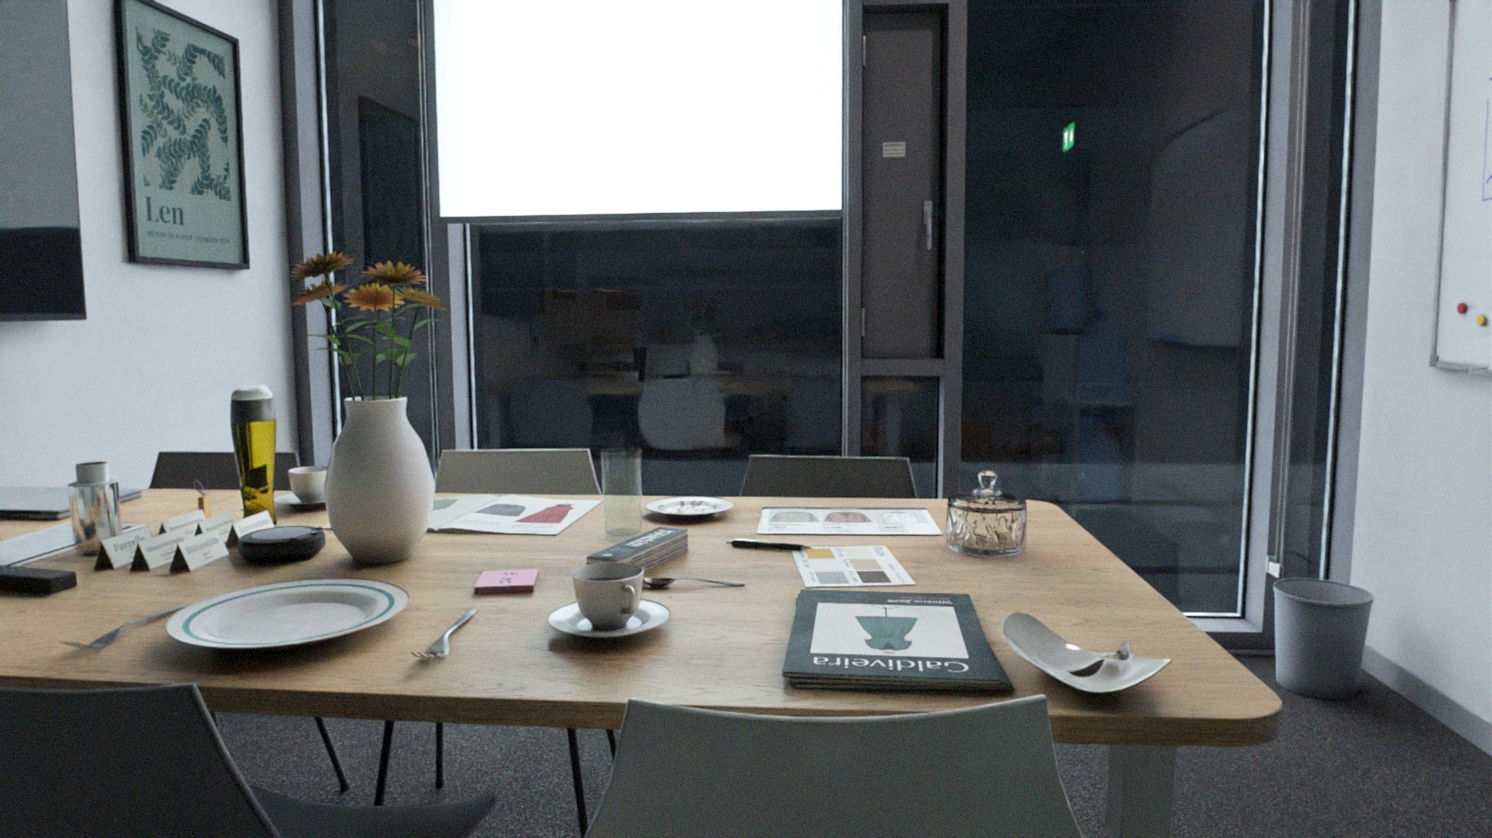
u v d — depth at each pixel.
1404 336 2.668
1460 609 2.413
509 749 2.389
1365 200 2.866
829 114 2.909
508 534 1.561
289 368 3.160
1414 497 2.618
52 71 2.076
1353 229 2.936
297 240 3.135
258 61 2.962
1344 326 2.992
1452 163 2.430
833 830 0.730
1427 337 2.561
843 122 3.066
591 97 2.968
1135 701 0.874
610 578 1.115
